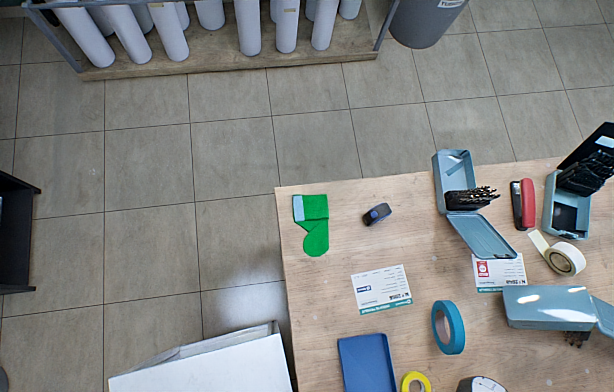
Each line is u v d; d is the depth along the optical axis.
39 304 1.739
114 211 1.882
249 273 1.844
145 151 1.981
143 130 2.012
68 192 1.892
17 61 2.073
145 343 1.724
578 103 2.254
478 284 1.021
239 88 2.123
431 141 2.115
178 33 1.908
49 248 1.811
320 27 1.997
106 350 1.705
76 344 1.703
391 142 2.095
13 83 2.035
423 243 1.043
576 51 2.361
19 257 1.714
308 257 1.010
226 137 2.035
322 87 2.162
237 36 2.159
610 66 2.347
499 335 0.988
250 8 1.786
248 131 2.054
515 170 1.125
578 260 0.970
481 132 2.153
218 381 1.009
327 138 2.075
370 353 0.950
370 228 1.044
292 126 2.080
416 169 2.061
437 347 0.969
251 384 1.013
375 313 0.982
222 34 2.156
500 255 0.861
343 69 2.205
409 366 0.951
